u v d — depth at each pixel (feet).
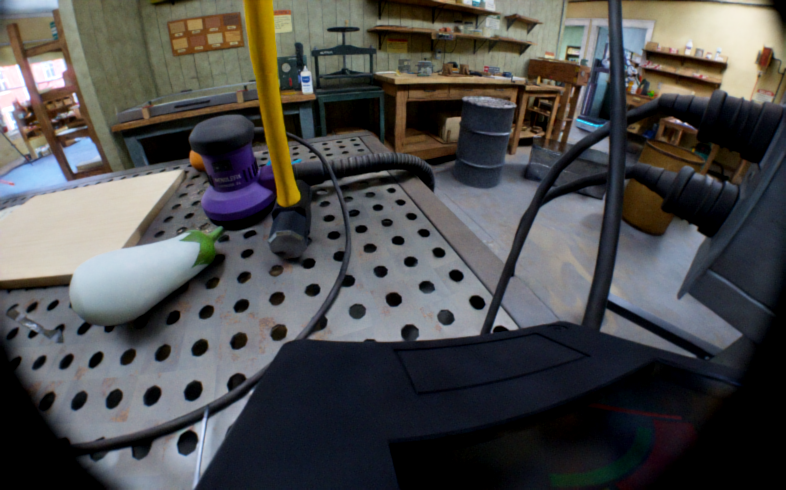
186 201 1.241
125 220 0.945
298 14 6.259
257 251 0.936
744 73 5.505
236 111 4.618
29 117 8.825
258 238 1.007
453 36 7.405
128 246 0.826
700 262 0.204
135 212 1.012
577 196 6.183
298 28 6.439
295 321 0.673
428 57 8.351
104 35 3.350
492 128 5.887
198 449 0.308
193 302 0.683
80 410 0.298
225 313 0.667
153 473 0.254
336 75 6.280
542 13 9.258
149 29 4.809
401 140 6.866
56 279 0.583
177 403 0.403
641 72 10.174
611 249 0.193
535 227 5.091
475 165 6.459
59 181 6.686
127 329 0.539
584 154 6.190
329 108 7.885
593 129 11.925
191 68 5.733
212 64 5.934
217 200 1.011
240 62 6.230
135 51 4.492
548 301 3.375
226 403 0.427
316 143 2.082
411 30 6.847
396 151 6.965
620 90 0.226
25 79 2.466
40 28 9.063
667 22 8.168
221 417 0.402
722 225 0.186
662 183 0.277
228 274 0.814
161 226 1.024
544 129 11.155
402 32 7.538
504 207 5.850
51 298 0.536
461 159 6.783
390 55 7.832
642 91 9.185
